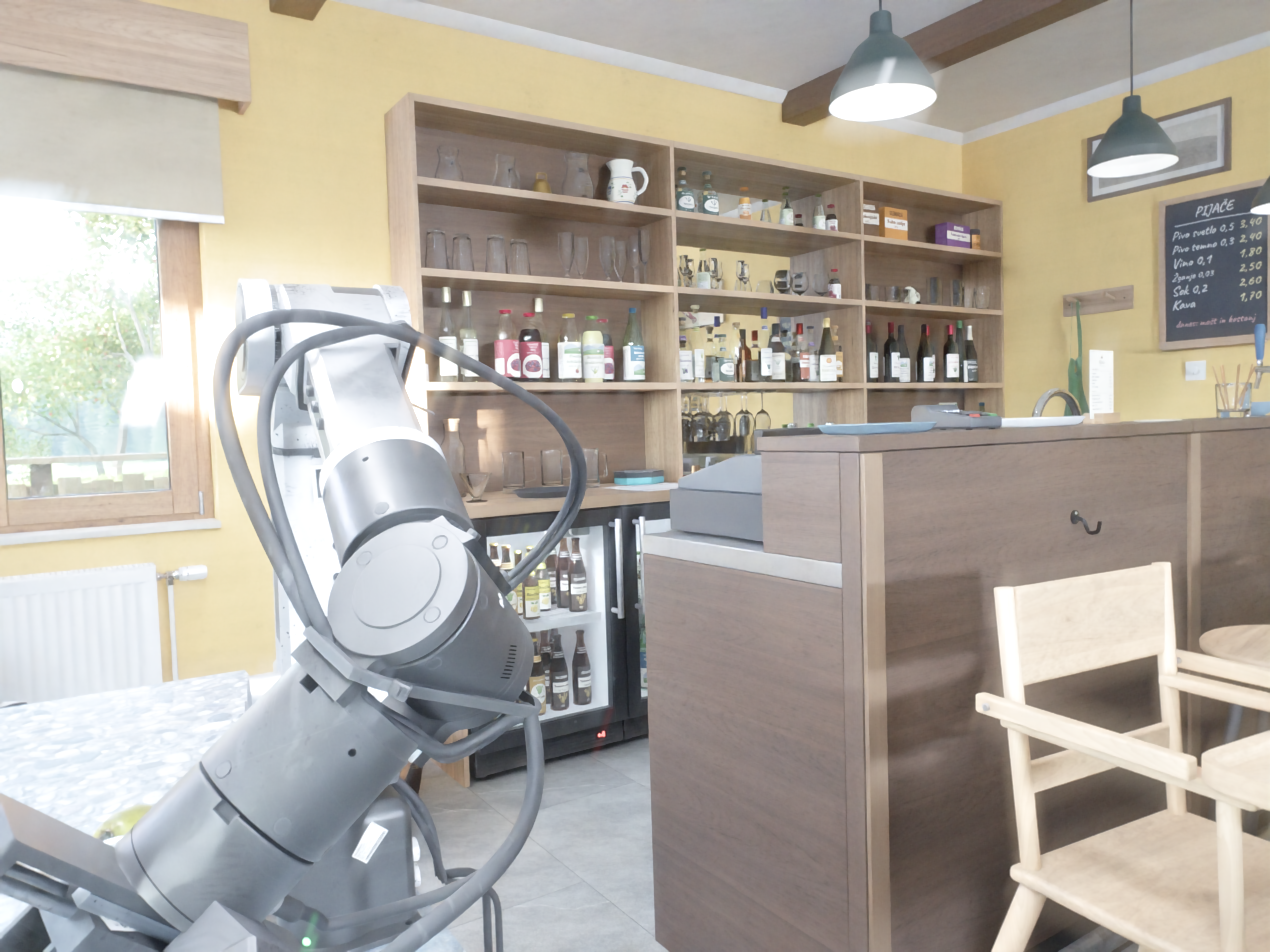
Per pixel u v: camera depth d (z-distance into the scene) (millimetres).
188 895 298
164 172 2745
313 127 3042
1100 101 4286
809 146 4305
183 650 2861
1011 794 1672
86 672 2626
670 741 1902
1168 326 4073
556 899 2180
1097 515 1811
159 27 2664
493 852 2432
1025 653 1173
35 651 2560
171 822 307
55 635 2582
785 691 1595
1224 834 929
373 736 324
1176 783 962
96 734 1050
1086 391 4419
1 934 293
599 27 3439
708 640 1774
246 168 2930
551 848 2445
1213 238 3900
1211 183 3906
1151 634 1295
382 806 617
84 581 2618
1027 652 1174
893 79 1808
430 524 354
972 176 4883
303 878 589
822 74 3976
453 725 370
